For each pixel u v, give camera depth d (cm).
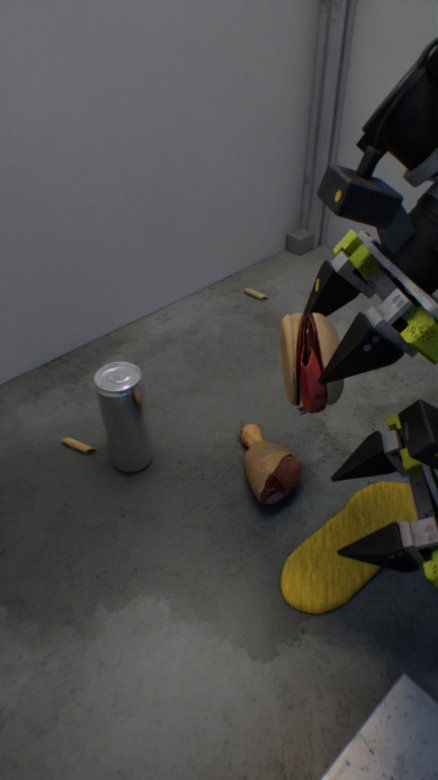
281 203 99.5
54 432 69.6
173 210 82.9
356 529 56.6
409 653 48.0
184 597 52.3
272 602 51.8
